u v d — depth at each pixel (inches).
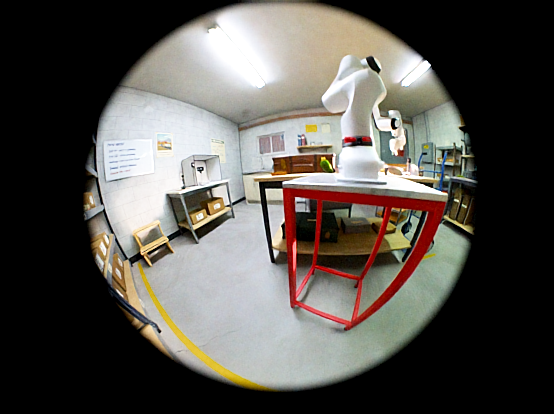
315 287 26.01
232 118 96.99
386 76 25.65
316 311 15.65
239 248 47.32
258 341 11.30
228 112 82.70
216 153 88.45
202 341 8.01
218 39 12.81
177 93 35.03
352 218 42.02
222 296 22.78
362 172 8.78
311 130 95.95
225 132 96.04
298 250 33.76
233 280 29.55
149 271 21.47
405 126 60.16
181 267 30.31
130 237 22.60
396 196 5.82
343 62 8.37
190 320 12.21
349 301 18.59
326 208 58.00
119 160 17.28
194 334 8.93
